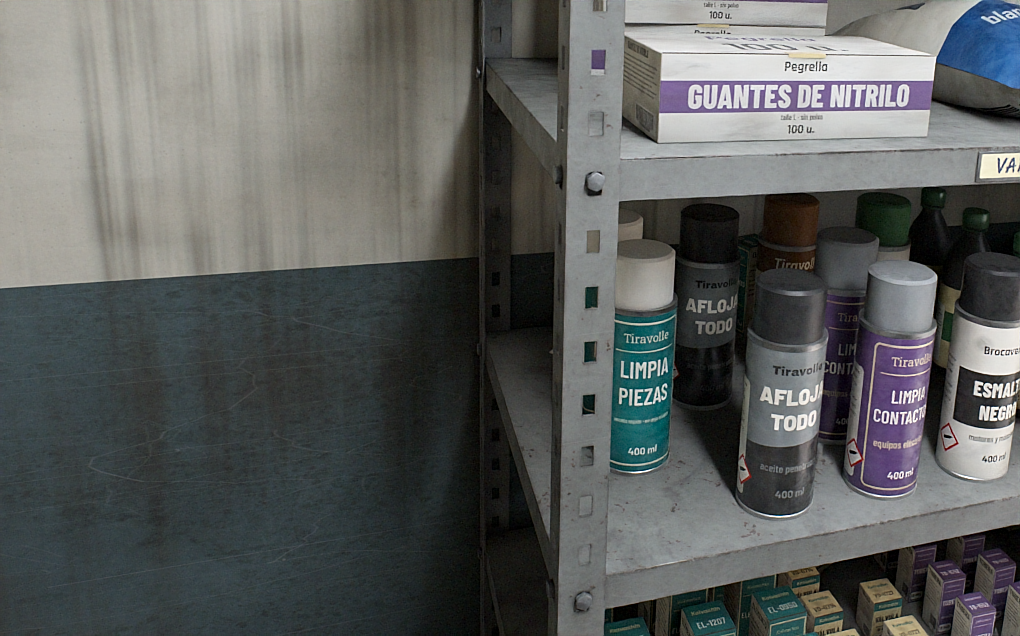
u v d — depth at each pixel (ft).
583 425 2.175
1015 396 2.778
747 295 3.672
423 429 3.650
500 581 3.569
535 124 2.409
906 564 3.584
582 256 2.070
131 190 3.085
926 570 3.576
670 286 2.664
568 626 2.299
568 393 2.141
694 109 2.222
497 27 3.352
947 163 2.371
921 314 2.578
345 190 3.325
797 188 2.235
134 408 3.255
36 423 3.157
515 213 3.566
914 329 2.581
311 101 3.212
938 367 3.473
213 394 3.338
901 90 2.411
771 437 2.512
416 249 3.466
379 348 3.509
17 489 3.187
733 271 3.055
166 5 2.989
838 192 4.055
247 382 3.369
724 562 2.434
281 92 3.172
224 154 3.157
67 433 3.199
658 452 2.751
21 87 2.906
